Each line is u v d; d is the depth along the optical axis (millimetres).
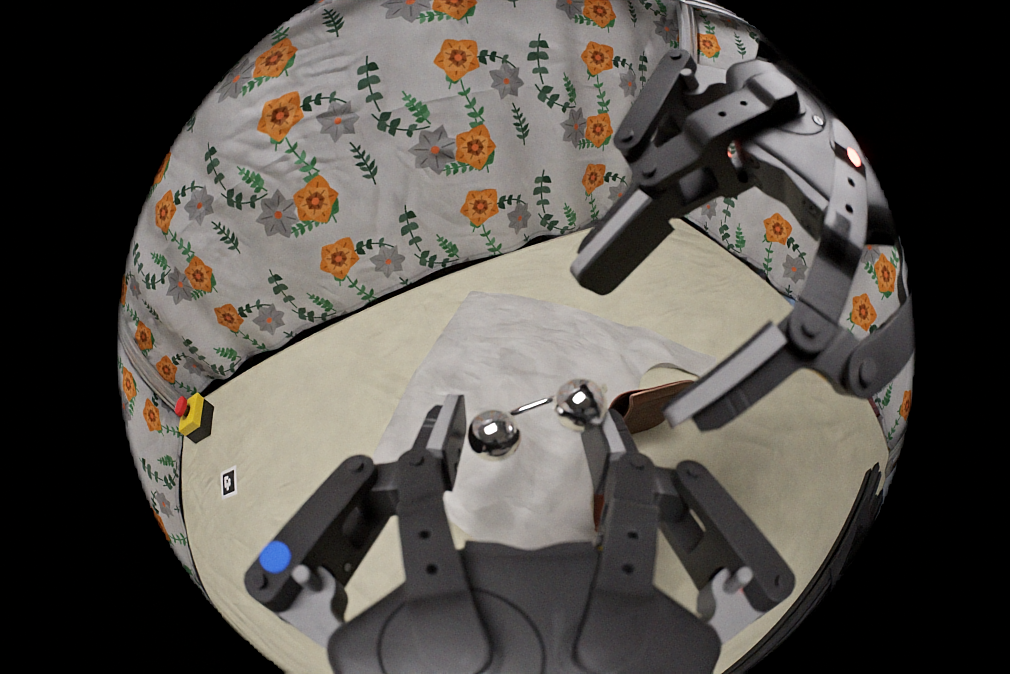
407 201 411
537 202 517
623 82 367
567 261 518
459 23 219
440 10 190
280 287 386
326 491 65
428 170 384
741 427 297
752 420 299
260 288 366
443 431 97
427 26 206
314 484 290
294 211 310
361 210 379
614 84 369
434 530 55
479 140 371
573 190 507
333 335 448
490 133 371
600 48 308
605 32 280
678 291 454
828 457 236
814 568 144
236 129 174
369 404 361
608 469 90
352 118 277
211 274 285
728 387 57
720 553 52
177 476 254
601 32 280
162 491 177
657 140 90
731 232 507
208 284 290
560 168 462
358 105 267
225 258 292
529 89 343
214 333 355
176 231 196
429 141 348
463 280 504
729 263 502
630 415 246
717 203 512
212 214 239
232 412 357
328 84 221
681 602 187
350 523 75
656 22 269
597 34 284
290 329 446
